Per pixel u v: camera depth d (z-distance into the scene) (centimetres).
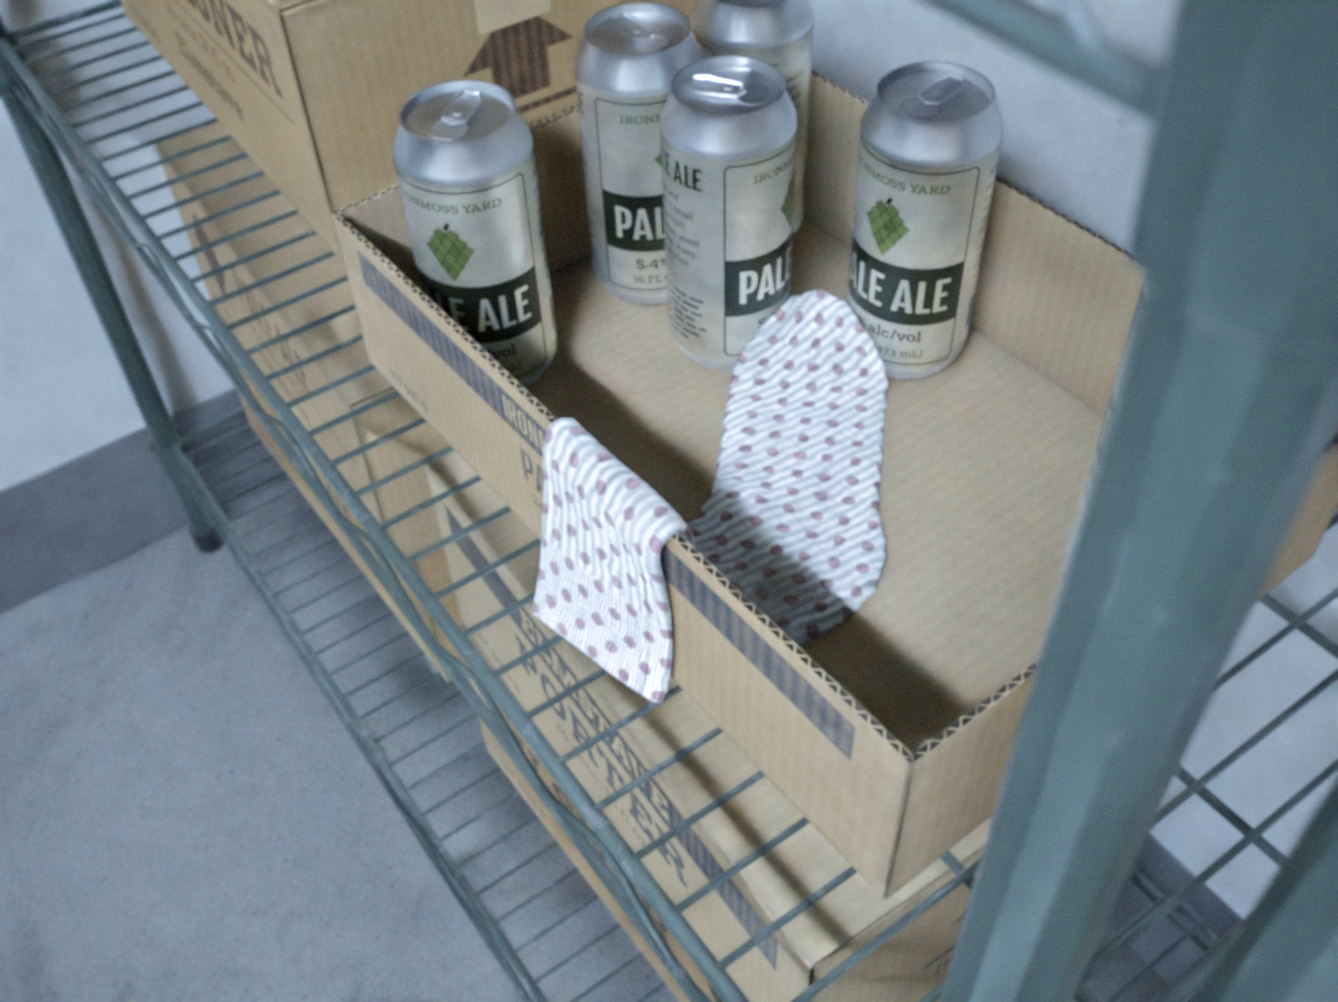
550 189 74.8
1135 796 20.3
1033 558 62.3
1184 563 16.3
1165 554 16.4
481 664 59.7
